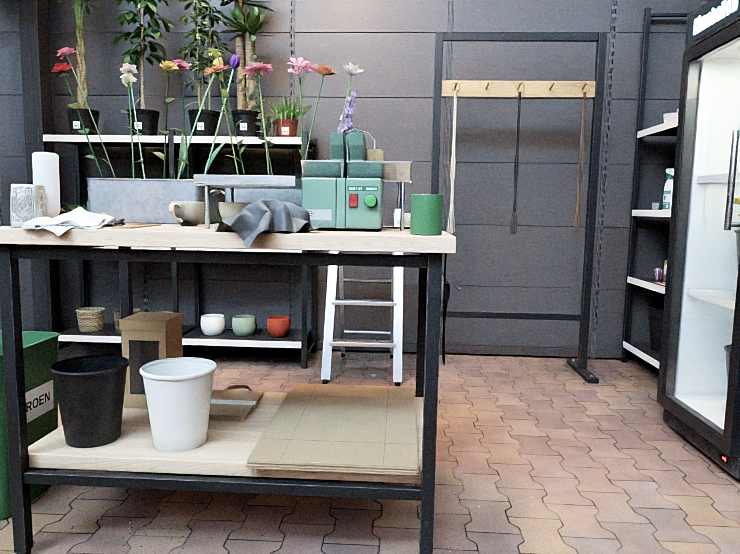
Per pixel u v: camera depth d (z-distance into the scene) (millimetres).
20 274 4044
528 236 3823
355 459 1562
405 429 1781
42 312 3856
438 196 1448
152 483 1572
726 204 2032
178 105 3852
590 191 3415
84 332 3709
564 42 3673
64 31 3838
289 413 1902
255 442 1723
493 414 2810
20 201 1511
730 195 2019
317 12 3736
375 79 3764
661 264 3797
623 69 3673
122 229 1512
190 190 1965
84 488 2011
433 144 3434
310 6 3734
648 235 3780
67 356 3742
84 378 1615
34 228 1448
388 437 1716
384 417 1880
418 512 1890
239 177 1598
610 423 2717
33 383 1887
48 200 1601
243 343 3551
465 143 3778
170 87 3841
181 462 1595
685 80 2476
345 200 1626
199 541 1706
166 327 1955
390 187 3836
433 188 3463
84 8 3814
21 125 3925
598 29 3654
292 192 1946
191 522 1807
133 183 1973
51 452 1630
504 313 3536
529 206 3800
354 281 3921
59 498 1940
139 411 1965
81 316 3703
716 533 1795
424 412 1503
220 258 1492
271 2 3744
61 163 3939
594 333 3870
